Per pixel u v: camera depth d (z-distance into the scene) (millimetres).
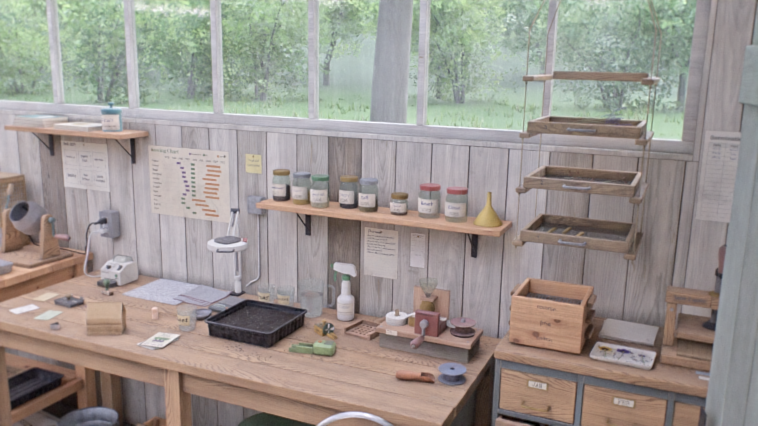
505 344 2131
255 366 2271
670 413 1934
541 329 2085
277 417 2581
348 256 2762
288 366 2278
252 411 3108
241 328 2429
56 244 3136
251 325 2506
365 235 2712
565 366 2016
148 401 3357
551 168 2277
